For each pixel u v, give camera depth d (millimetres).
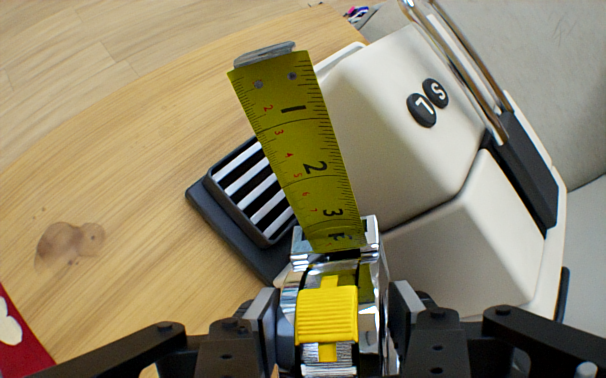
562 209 212
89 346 224
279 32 479
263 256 319
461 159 152
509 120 180
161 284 280
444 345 60
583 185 511
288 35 485
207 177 298
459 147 155
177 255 298
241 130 383
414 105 143
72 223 255
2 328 179
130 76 1287
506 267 147
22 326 193
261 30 462
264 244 307
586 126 450
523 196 182
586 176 495
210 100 377
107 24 1305
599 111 417
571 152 495
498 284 155
